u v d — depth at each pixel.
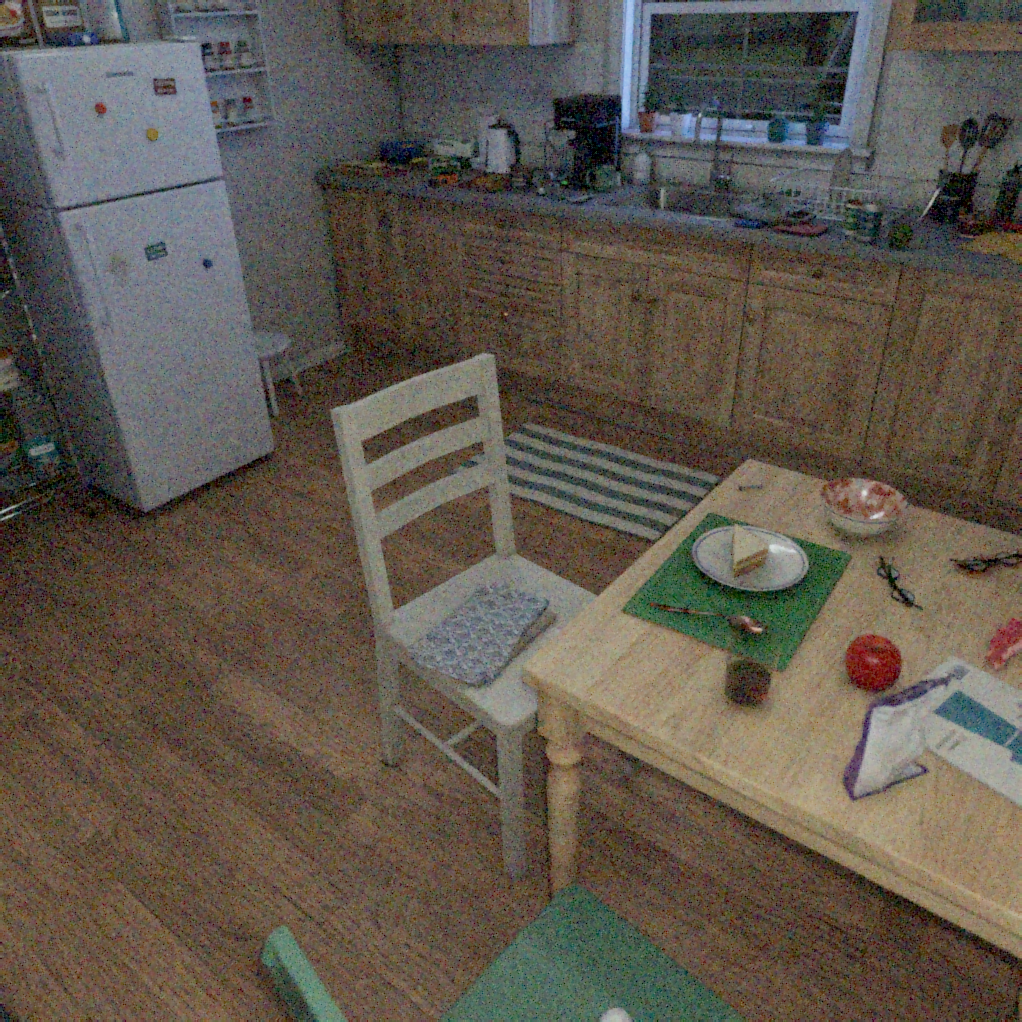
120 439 2.948
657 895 1.777
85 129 2.530
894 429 2.919
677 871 1.824
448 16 3.585
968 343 2.654
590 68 3.643
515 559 2.047
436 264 3.888
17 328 3.086
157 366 2.948
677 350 3.304
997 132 2.819
